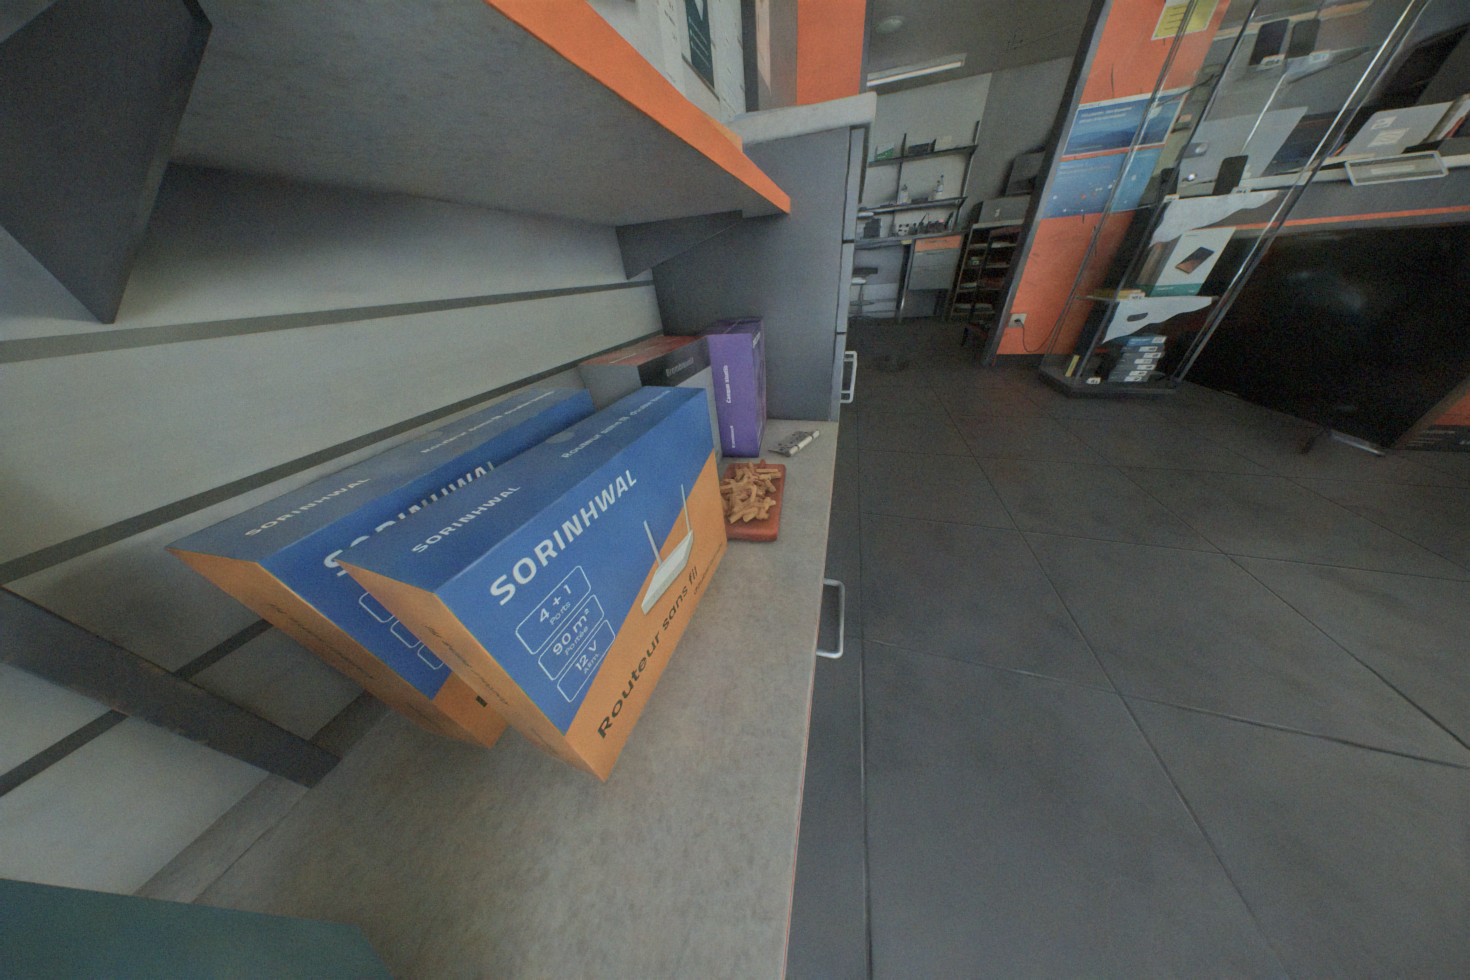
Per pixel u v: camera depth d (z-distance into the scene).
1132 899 0.410
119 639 0.183
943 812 0.486
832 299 0.576
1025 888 0.423
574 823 0.205
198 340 0.197
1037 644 0.681
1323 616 0.689
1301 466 1.120
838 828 0.479
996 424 1.550
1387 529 0.869
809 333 0.616
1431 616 0.674
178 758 0.203
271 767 0.212
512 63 0.126
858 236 4.184
